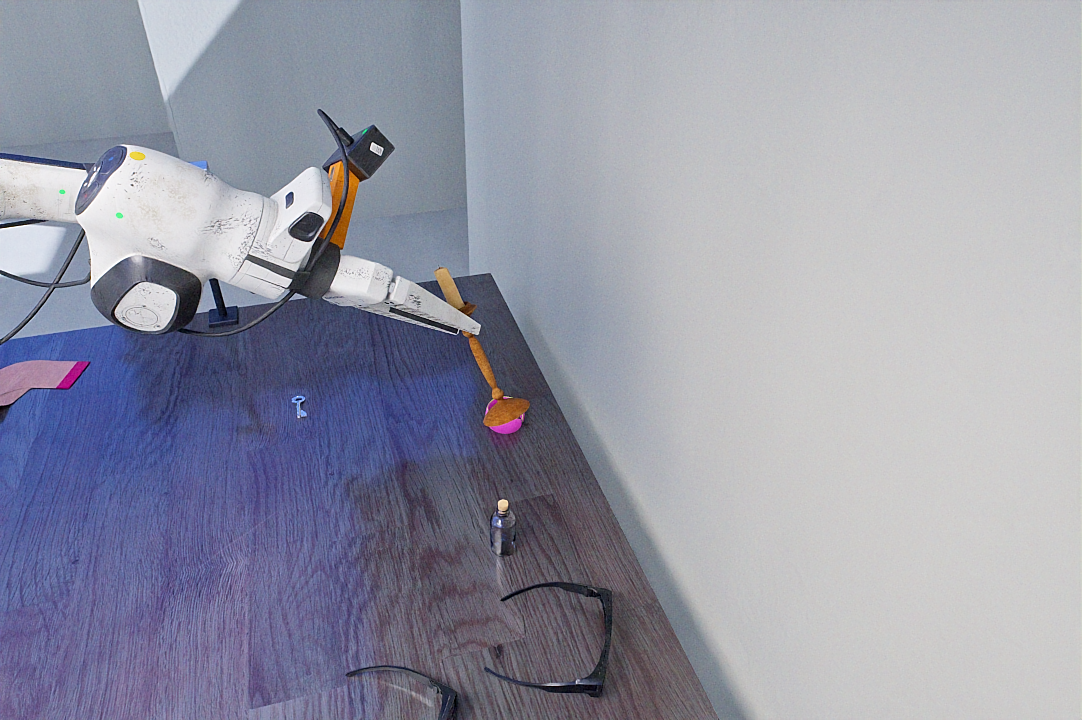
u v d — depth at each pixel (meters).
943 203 0.572
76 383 1.404
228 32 3.279
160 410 1.350
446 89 3.744
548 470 1.259
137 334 1.539
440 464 1.263
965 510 0.602
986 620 0.598
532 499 1.205
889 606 0.713
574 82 1.272
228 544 1.112
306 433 1.314
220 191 0.635
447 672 0.959
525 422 1.355
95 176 0.596
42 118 4.692
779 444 0.853
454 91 3.763
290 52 3.410
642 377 1.207
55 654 0.957
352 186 0.732
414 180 3.975
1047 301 0.501
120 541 1.109
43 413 1.333
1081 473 0.497
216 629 0.996
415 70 3.640
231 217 0.637
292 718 0.902
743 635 1.017
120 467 1.232
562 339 1.592
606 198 1.224
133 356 1.478
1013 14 0.487
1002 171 0.517
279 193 0.688
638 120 1.060
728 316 0.914
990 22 0.505
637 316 1.184
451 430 1.332
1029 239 0.506
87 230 0.610
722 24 0.817
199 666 0.952
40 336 1.523
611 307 1.286
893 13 0.585
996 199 0.526
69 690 0.918
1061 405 0.504
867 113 0.632
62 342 1.508
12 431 1.292
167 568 1.073
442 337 1.563
